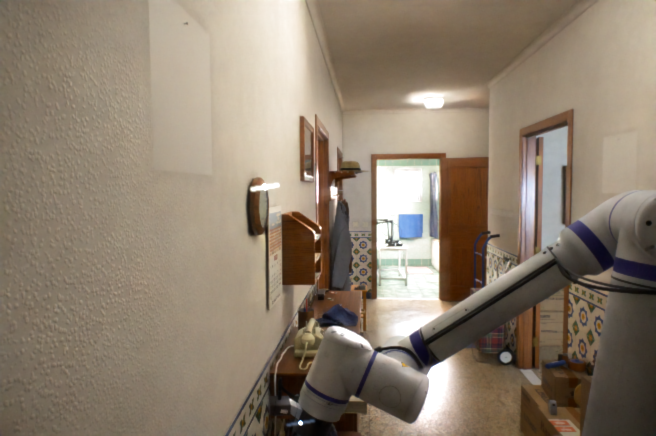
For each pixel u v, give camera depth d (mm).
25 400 483
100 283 619
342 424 2328
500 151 4736
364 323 5317
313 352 1806
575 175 3036
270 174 1716
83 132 583
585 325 2891
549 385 2875
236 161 1268
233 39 1242
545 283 950
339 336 941
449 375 4036
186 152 916
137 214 720
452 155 6684
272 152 1754
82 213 581
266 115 1650
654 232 746
